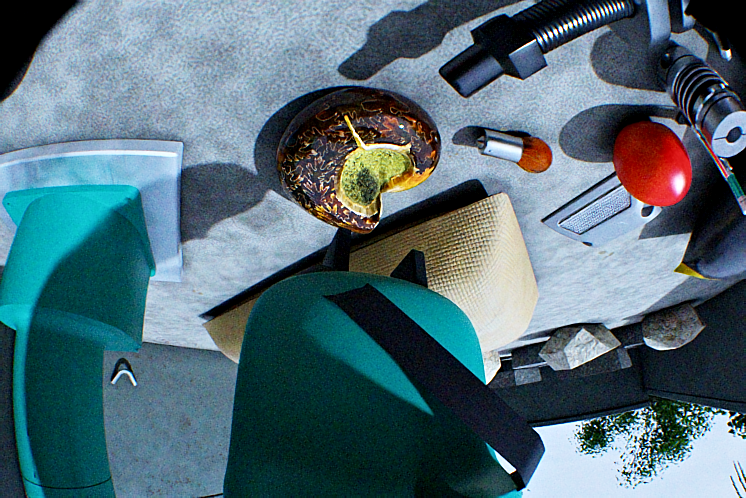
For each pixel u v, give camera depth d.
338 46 0.074
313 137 0.098
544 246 0.269
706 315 0.597
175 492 0.478
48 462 0.062
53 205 0.069
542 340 1.074
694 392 0.718
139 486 0.405
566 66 0.072
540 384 1.858
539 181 0.167
